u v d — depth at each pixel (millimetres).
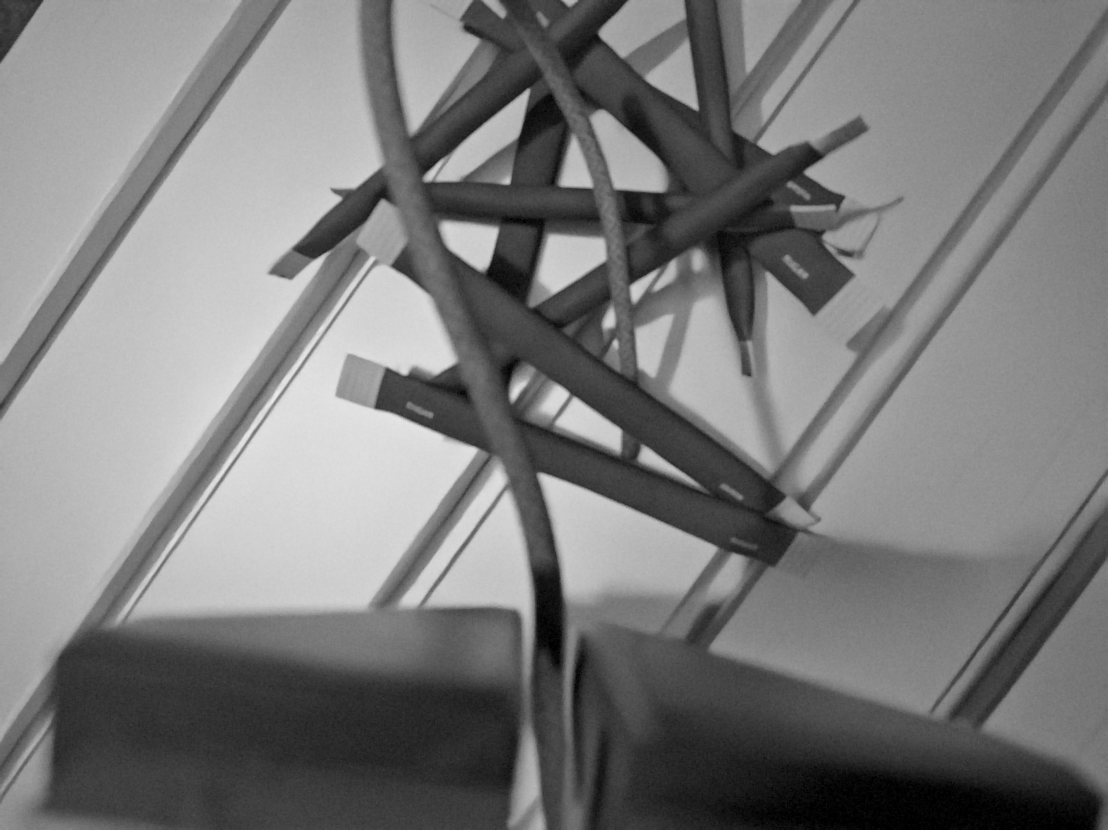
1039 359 196
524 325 176
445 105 216
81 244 226
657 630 203
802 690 69
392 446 212
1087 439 194
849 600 198
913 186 201
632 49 210
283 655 52
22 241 226
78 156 225
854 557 199
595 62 189
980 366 197
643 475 192
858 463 199
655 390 205
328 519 213
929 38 202
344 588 212
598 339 220
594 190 165
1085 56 209
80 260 229
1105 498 204
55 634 220
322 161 217
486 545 208
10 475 224
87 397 222
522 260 204
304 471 214
